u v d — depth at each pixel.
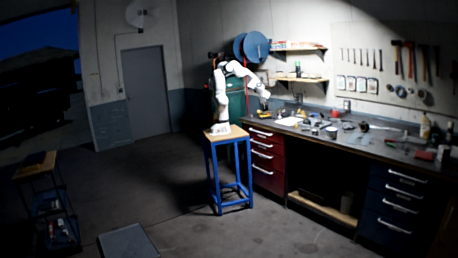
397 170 1.493
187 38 5.302
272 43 3.008
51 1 3.849
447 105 1.535
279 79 3.006
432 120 1.723
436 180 1.211
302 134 2.241
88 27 4.480
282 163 2.575
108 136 5.212
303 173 2.777
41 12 3.811
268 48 3.269
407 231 1.437
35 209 1.890
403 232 1.470
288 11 2.901
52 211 1.883
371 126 2.185
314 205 2.354
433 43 1.509
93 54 4.684
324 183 2.610
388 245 1.598
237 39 3.268
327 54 2.620
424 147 1.579
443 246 1.132
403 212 1.470
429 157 1.372
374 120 2.298
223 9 3.999
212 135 2.589
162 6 5.252
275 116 2.943
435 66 1.559
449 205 1.114
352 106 2.514
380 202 1.653
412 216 1.398
